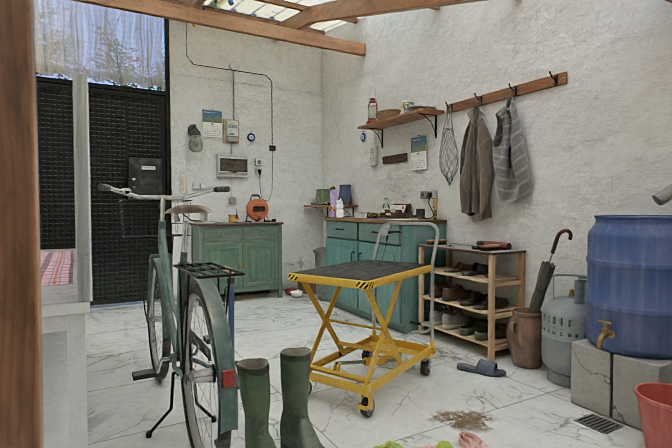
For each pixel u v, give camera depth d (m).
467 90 3.369
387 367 2.718
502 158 2.957
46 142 4.079
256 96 4.992
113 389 2.405
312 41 4.255
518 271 2.954
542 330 2.528
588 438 1.891
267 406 1.632
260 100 5.015
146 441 1.872
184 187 4.624
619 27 2.419
